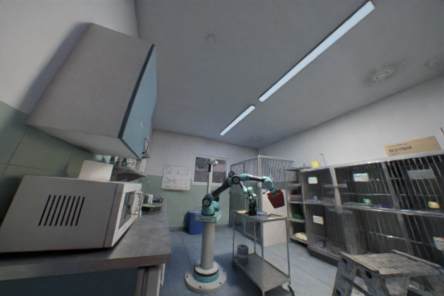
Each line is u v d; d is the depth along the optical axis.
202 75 1.794
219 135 3.912
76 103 0.502
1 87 0.335
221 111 2.677
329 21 1.070
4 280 0.293
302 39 1.246
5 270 0.299
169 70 1.714
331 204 1.873
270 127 3.258
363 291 0.566
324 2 0.949
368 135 2.069
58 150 0.583
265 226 2.550
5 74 0.338
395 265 0.592
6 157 0.375
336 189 1.859
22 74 0.381
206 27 1.198
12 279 0.300
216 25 1.179
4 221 0.355
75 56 0.548
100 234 0.449
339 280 0.703
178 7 1.043
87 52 0.575
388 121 1.855
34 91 0.429
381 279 0.518
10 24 0.324
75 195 0.451
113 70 0.605
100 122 0.523
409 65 1.370
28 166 0.450
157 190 3.243
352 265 0.640
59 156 0.594
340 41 1.221
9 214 0.364
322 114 2.546
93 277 0.370
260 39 1.285
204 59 1.548
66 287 0.338
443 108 1.395
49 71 0.469
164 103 2.455
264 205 2.682
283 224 2.742
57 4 0.437
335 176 1.894
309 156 3.058
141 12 1.073
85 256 0.395
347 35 1.160
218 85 1.975
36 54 0.409
